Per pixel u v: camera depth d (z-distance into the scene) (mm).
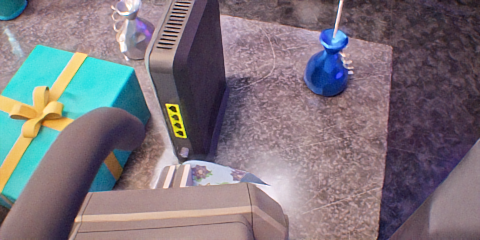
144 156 520
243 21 654
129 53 602
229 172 272
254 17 1726
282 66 599
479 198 358
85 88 456
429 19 1715
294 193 488
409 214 1226
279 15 1730
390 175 1304
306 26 1690
